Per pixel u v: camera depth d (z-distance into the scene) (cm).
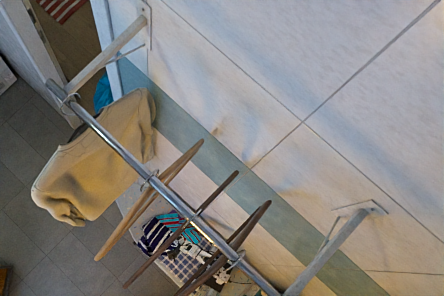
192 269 139.4
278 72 42.7
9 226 231.5
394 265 57.3
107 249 65.8
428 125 32.7
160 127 94.8
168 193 49.3
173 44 56.3
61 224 231.5
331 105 40.2
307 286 106.0
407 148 36.7
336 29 32.3
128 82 86.4
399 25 27.8
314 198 60.3
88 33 253.2
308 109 43.7
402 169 39.5
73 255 228.3
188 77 61.0
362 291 76.2
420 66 29.1
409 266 54.1
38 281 225.8
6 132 241.8
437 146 33.8
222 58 49.1
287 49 38.7
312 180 56.2
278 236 90.4
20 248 229.2
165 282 225.2
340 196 53.6
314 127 45.6
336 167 48.6
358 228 56.9
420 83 30.2
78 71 248.6
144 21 56.0
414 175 38.9
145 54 66.9
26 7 132.6
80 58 250.1
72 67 249.1
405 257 53.0
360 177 46.3
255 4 37.2
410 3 26.0
